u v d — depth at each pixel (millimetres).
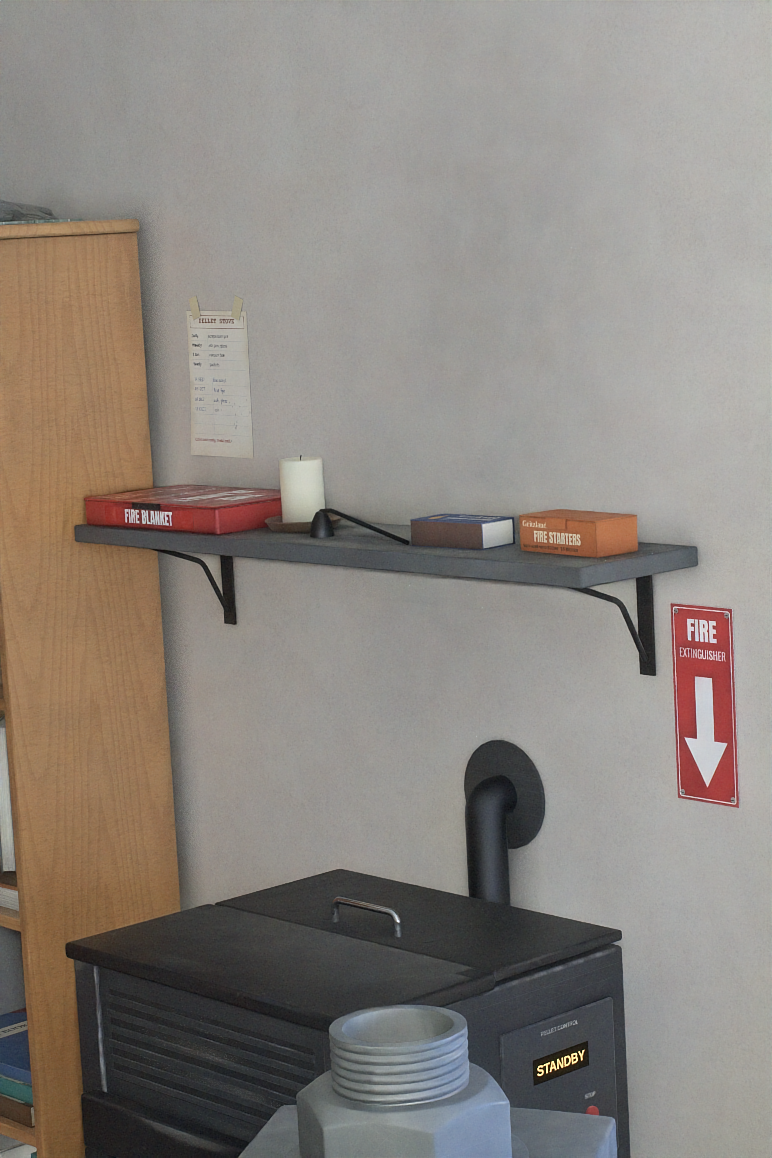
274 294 3768
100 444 3930
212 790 4029
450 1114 1600
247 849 3984
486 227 3437
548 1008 3239
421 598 3623
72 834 3941
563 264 3345
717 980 3311
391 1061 1605
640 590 3313
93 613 3941
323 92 3635
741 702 3222
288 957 3278
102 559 3946
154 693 4030
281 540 3520
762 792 3216
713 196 3150
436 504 3576
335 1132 1602
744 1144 3314
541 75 3330
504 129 3390
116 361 3940
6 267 3795
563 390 3374
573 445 3373
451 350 3516
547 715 3472
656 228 3222
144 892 4042
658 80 3189
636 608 3330
